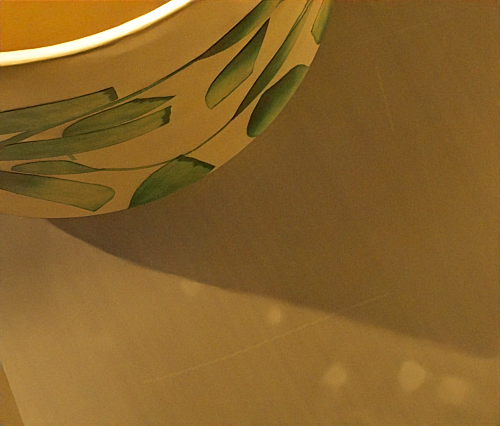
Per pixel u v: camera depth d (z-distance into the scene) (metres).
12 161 0.191
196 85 0.177
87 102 0.159
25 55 0.139
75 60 0.140
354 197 0.242
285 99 0.227
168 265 0.239
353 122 0.243
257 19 0.168
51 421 0.235
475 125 0.244
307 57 0.225
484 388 0.240
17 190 0.210
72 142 0.181
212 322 0.238
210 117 0.199
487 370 0.241
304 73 0.228
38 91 0.147
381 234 0.241
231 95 0.197
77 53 0.139
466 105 0.244
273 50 0.197
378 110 0.243
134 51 0.142
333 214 0.241
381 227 0.242
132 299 0.238
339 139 0.242
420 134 0.243
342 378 0.239
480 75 0.245
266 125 0.228
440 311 0.241
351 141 0.243
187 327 0.238
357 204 0.242
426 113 0.244
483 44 0.245
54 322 0.237
